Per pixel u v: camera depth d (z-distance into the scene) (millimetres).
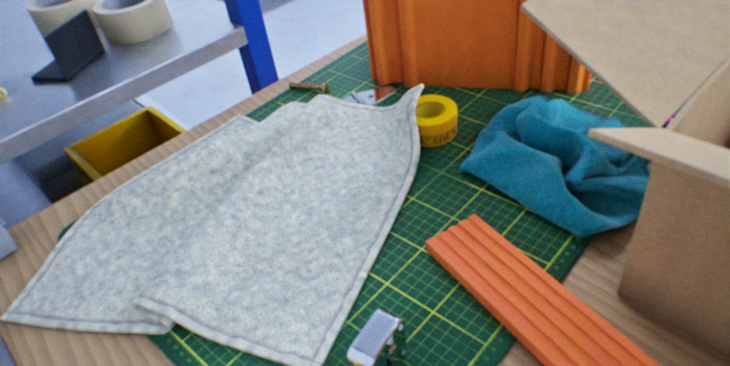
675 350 398
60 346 472
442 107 623
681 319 405
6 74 804
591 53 360
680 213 359
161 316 463
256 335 447
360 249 505
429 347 423
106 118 1276
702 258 364
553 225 503
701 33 399
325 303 463
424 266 485
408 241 511
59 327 485
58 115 694
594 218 477
